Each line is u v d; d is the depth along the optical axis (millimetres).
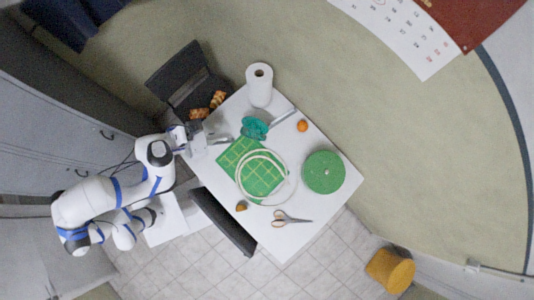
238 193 839
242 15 616
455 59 171
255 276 1433
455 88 209
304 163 803
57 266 716
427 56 227
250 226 812
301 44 533
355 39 358
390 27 253
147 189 527
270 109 904
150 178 531
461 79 183
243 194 829
